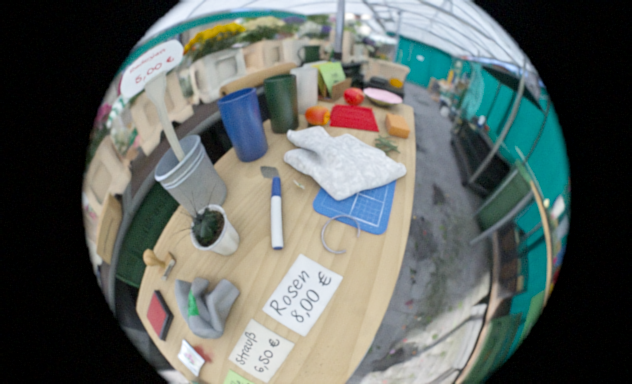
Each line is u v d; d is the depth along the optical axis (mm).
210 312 110
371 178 263
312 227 244
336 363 120
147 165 259
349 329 154
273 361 113
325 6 1508
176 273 165
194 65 345
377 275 201
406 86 4289
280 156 339
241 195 274
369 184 262
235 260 203
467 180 1248
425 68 3848
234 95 247
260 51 575
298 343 139
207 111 430
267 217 250
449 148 1880
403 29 2785
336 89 513
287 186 289
